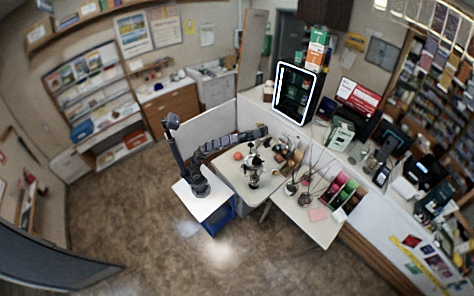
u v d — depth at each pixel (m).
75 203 1.725
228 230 1.681
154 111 2.283
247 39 1.288
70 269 0.656
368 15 1.154
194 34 2.335
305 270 1.296
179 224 1.715
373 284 0.968
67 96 1.439
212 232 1.530
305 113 1.241
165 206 1.872
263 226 1.704
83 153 1.842
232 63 2.906
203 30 2.366
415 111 1.244
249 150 1.527
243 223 1.738
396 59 1.175
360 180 0.983
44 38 0.681
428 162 0.687
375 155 1.065
